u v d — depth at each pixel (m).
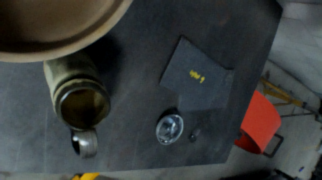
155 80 0.487
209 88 0.582
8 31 0.238
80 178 1.357
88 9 0.287
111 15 0.261
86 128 0.266
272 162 3.572
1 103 0.319
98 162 0.466
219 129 0.700
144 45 0.443
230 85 0.644
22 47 0.235
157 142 0.552
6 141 0.339
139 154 0.529
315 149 5.749
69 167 0.428
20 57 0.214
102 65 0.404
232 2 0.555
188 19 0.488
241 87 0.699
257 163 3.172
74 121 0.269
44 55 0.229
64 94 0.233
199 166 2.275
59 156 0.408
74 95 0.354
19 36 0.242
